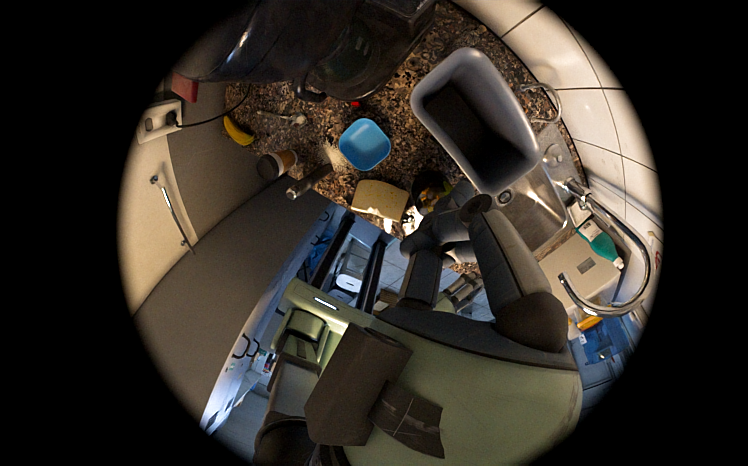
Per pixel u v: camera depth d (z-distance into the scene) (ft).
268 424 0.181
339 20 0.187
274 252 2.044
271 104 0.901
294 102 0.906
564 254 1.401
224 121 0.874
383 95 0.868
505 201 1.759
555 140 0.784
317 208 3.131
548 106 0.656
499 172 0.766
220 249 1.512
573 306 1.047
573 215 1.111
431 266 0.288
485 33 0.473
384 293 7.635
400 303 0.258
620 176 0.419
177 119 0.435
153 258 0.624
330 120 1.002
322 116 0.983
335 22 0.184
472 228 0.191
